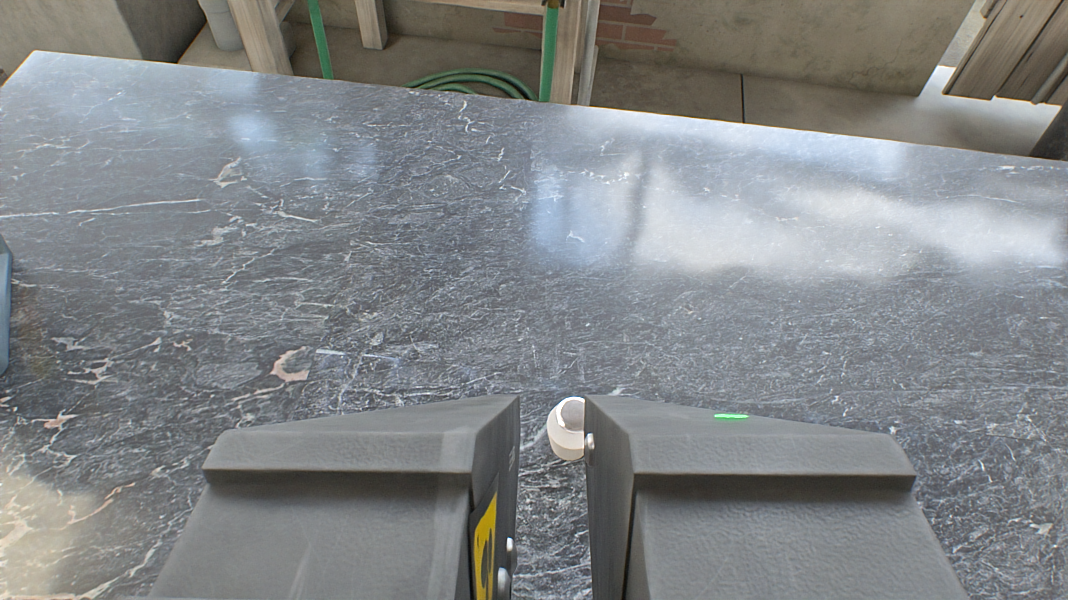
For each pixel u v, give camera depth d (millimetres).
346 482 63
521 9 1561
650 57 2359
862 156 839
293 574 56
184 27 2240
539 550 560
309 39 2403
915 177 821
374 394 637
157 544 554
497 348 669
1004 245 762
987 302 716
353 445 65
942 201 799
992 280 733
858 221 777
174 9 2173
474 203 778
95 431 609
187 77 894
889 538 57
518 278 718
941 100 2300
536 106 876
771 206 787
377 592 54
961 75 2197
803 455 62
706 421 80
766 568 55
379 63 2333
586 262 733
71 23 1991
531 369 657
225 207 765
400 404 632
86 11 1948
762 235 761
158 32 2113
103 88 878
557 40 1448
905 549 56
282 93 880
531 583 545
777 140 851
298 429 68
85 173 791
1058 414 642
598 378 653
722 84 2314
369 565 56
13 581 534
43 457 594
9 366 644
